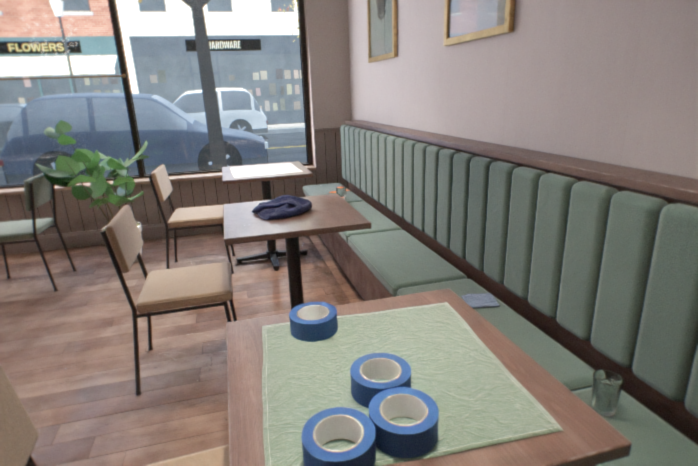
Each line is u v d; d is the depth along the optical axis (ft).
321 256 12.421
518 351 3.321
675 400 3.933
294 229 6.488
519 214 5.729
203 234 14.806
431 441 2.424
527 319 6.196
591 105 5.256
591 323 4.821
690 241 3.606
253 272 11.493
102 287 10.929
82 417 6.471
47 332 8.895
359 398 2.802
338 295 10.018
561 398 2.810
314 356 3.349
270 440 2.555
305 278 10.999
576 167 4.929
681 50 4.169
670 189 3.895
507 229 6.106
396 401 2.660
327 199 8.210
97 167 12.003
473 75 7.612
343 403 2.833
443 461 2.372
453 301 4.132
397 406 2.672
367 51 12.775
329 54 14.392
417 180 8.730
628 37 4.686
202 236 14.599
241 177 10.715
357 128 12.511
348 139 13.330
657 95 4.448
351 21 13.919
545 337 5.251
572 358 4.833
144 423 6.308
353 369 2.905
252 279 11.061
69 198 13.635
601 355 4.963
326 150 15.256
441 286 6.698
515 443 2.472
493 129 7.225
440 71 8.724
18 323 9.304
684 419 4.084
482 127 7.526
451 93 8.406
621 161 4.942
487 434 2.535
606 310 4.526
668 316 3.869
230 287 6.987
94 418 6.445
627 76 4.750
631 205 4.107
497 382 2.975
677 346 3.819
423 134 8.995
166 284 7.148
